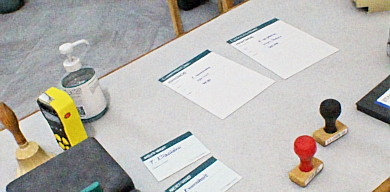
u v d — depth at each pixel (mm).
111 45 3065
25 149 802
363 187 679
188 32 1145
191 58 1046
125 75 1041
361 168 707
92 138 676
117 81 1028
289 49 998
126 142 858
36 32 3440
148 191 752
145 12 3362
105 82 1034
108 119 924
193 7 3264
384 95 805
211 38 1099
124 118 917
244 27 1111
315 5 1131
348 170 709
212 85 947
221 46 1062
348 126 783
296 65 947
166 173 775
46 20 3577
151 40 3017
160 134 858
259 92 900
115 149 849
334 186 690
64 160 647
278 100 872
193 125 861
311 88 882
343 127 759
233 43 1061
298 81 906
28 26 3551
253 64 981
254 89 910
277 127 814
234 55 1022
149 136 860
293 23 1083
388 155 718
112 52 2988
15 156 806
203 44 1084
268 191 706
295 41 1019
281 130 806
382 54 924
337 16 1071
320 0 1146
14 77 2969
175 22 2887
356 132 769
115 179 599
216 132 834
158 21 3211
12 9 3841
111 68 2833
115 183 594
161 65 1046
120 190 592
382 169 698
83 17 3493
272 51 1005
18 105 2700
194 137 832
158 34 3063
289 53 986
